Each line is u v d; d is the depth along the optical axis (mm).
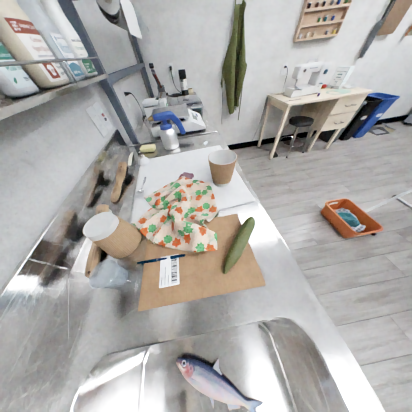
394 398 683
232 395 333
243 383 353
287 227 1347
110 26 922
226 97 1819
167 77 1576
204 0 1225
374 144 2130
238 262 327
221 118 2011
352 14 1431
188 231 347
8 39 275
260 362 374
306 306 266
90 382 244
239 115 2019
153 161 679
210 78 1644
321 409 241
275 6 1312
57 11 396
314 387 251
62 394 223
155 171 620
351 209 1304
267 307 270
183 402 343
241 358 382
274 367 366
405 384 706
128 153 766
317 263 1113
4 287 239
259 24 1382
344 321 879
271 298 279
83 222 418
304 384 280
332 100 1652
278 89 1844
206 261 335
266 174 1903
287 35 1472
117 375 302
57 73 345
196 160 648
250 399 337
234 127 2143
